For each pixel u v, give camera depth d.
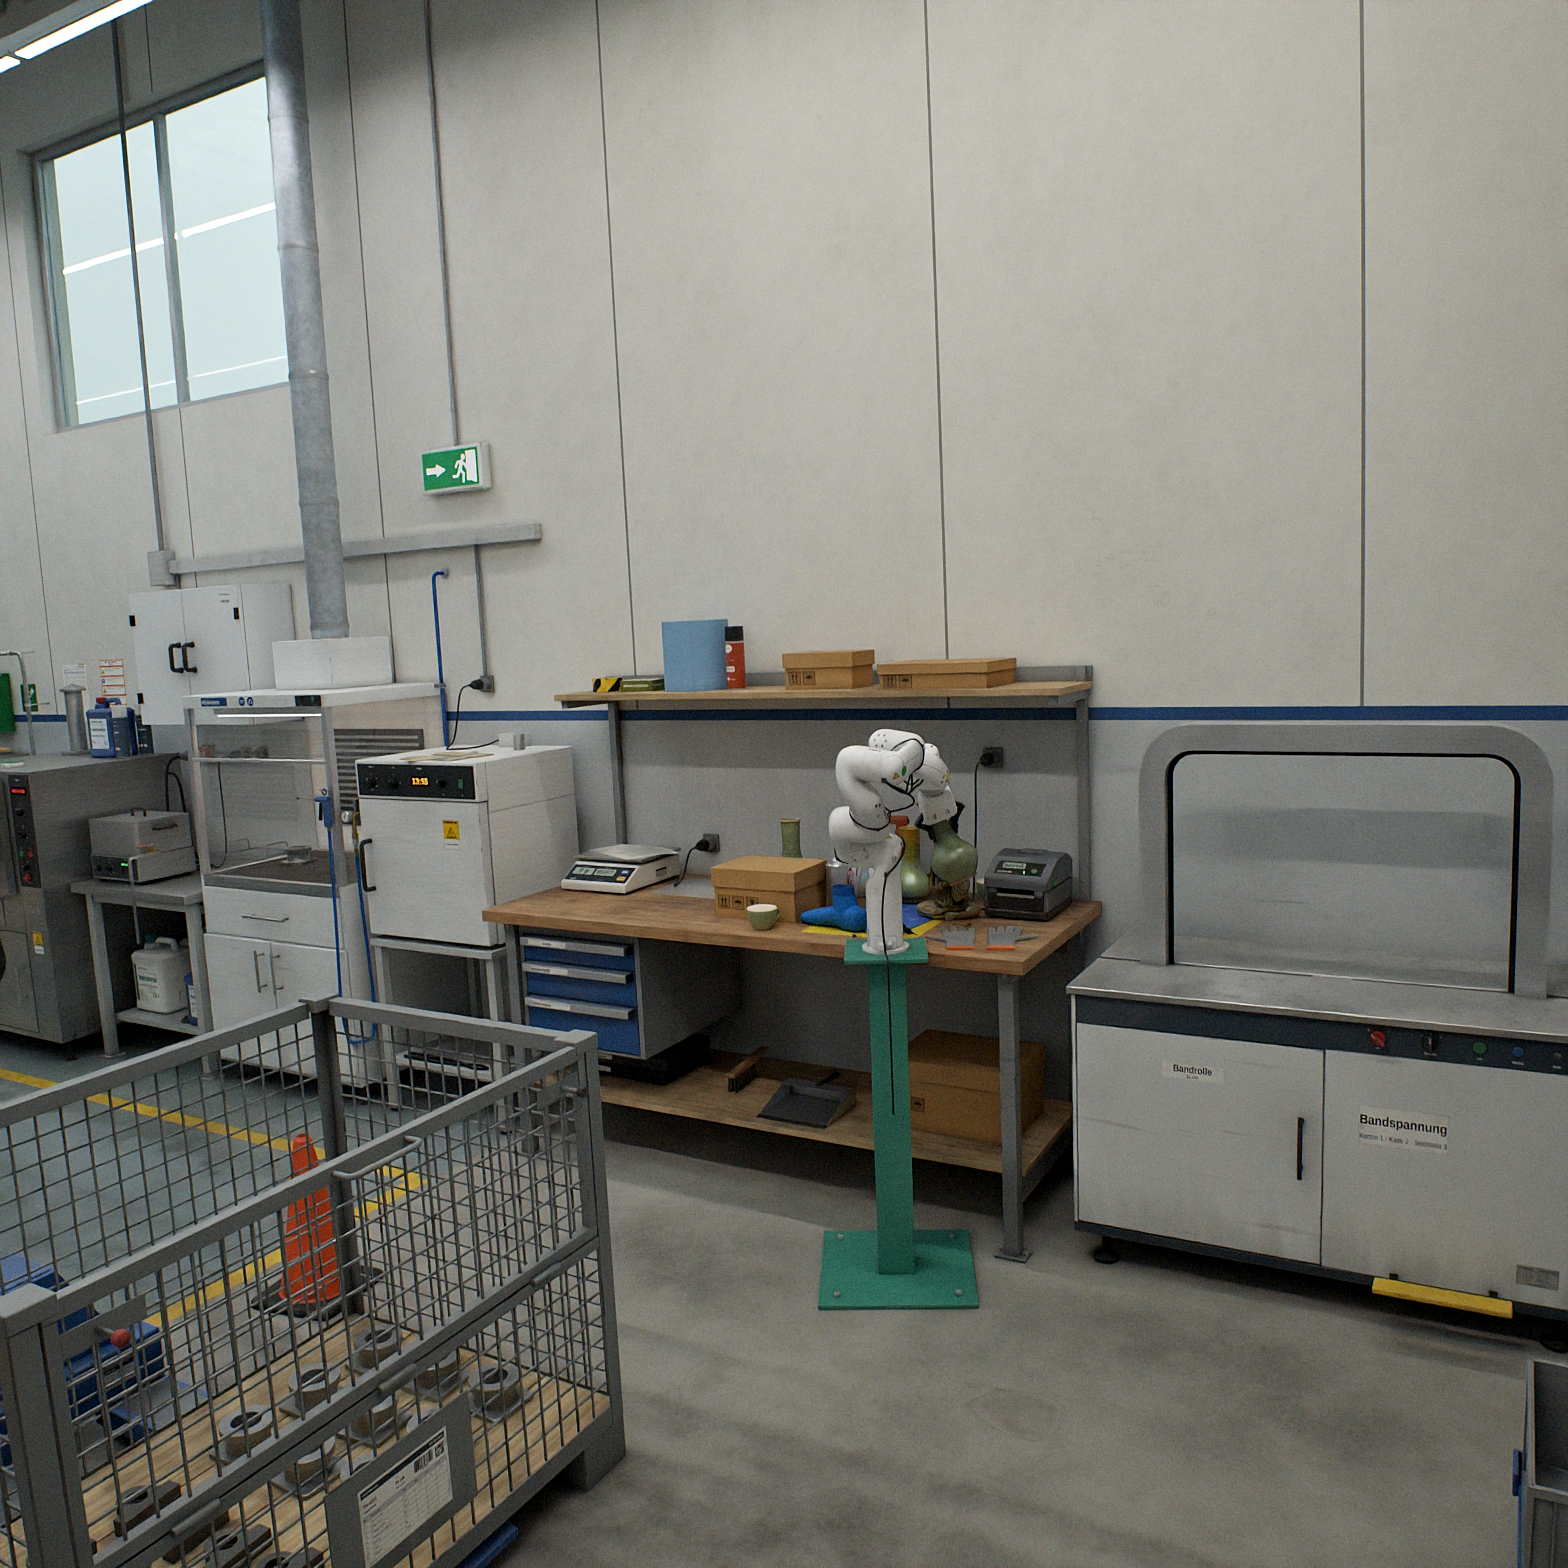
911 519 4.200
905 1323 3.300
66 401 6.486
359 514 5.416
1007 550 4.056
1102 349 3.827
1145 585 3.860
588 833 5.038
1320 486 3.584
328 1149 3.126
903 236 4.081
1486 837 3.497
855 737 4.408
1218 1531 2.490
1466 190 3.310
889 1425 2.882
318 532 5.171
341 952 4.873
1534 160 3.226
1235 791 3.812
